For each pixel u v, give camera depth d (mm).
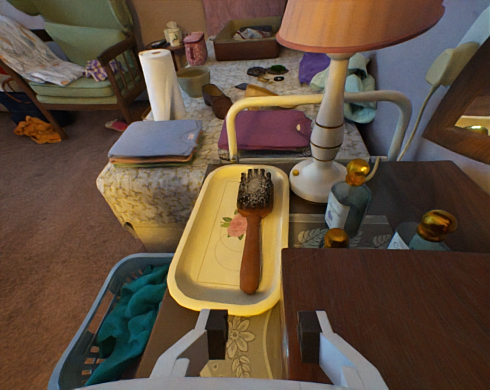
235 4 2008
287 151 756
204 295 305
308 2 236
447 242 344
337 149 366
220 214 399
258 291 303
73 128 2331
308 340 123
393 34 229
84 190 1661
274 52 1528
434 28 593
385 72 787
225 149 743
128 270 960
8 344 1042
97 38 2037
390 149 604
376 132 843
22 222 1492
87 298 1114
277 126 809
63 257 1285
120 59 2133
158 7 2145
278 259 322
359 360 107
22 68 1802
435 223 239
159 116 1000
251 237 348
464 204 388
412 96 633
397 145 588
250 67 1484
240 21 1966
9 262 1301
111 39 2026
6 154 2043
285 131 783
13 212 1560
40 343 1020
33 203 1606
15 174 1845
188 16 2157
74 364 755
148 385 92
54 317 1076
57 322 1060
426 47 604
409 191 415
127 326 795
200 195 417
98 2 1963
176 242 1046
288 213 374
